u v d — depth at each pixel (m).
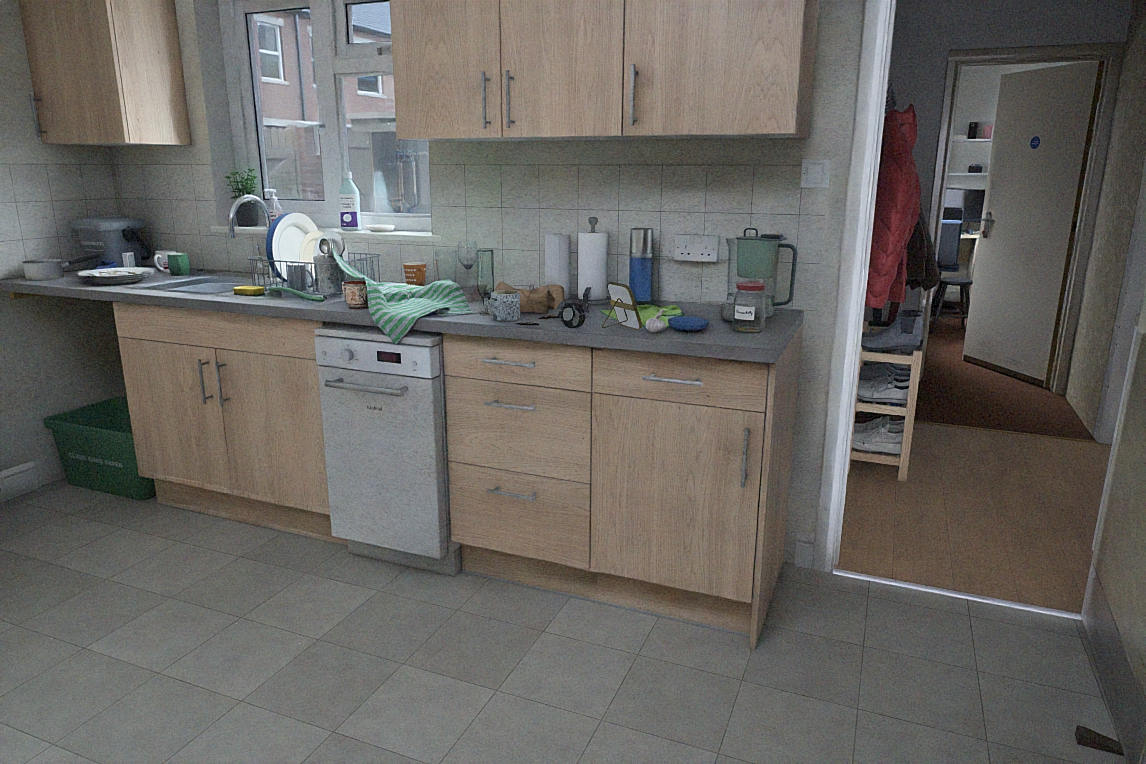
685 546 2.270
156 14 3.152
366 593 2.568
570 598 2.542
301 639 2.317
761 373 2.060
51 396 3.426
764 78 2.124
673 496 2.246
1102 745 1.879
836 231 2.449
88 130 3.151
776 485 2.333
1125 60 4.278
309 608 2.480
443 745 1.894
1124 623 1.978
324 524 2.902
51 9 3.070
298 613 2.452
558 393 2.311
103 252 3.350
